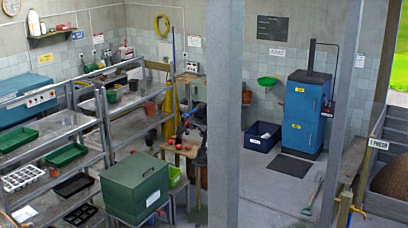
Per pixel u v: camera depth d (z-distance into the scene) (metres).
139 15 6.919
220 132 1.292
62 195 3.676
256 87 6.097
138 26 7.025
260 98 6.128
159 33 6.714
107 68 4.159
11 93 4.856
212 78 1.230
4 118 4.844
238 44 1.194
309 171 5.230
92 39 6.557
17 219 3.368
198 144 4.406
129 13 7.035
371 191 4.755
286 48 5.587
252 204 4.569
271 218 4.329
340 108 2.988
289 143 5.562
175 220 4.172
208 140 1.334
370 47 4.940
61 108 5.609
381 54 4.894
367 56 5.001
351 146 5.134
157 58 7.045
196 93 6.145
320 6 5.109
